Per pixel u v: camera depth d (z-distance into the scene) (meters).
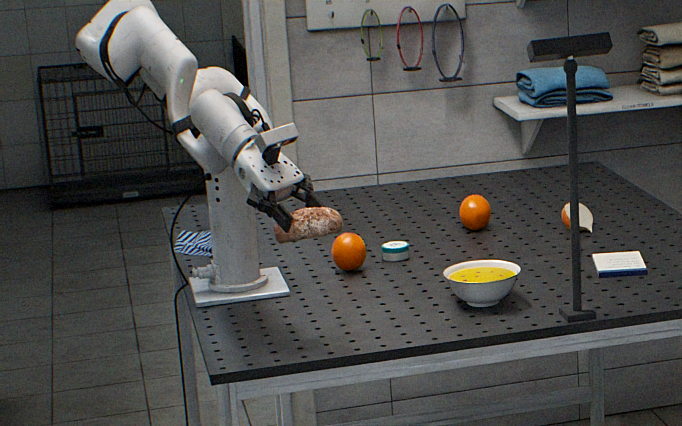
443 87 4.548
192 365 4.116
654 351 4.982
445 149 4.596
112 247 7.116
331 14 4.323
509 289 3.149
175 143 8.508
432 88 4.539
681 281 3.279
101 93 8.319
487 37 4.555
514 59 4.597
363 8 4.403
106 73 3.112
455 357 2.990
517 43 4.588
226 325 3.092
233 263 3.260
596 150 4.751
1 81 8.143
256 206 2.928
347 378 2.921
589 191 4.058
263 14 4.331
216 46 8.453
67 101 8.273
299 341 2.985
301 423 4.646
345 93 4.460
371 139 4.517
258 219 3.885
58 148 8.317
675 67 4.535
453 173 4.622
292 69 4.395
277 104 4.393
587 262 3.435
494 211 3.889
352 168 4.519
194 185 8.187
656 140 4.807
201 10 8.382
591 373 4.516
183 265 3.511
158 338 5.862
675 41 4.501
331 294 3.267
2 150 8.228
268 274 3.380
